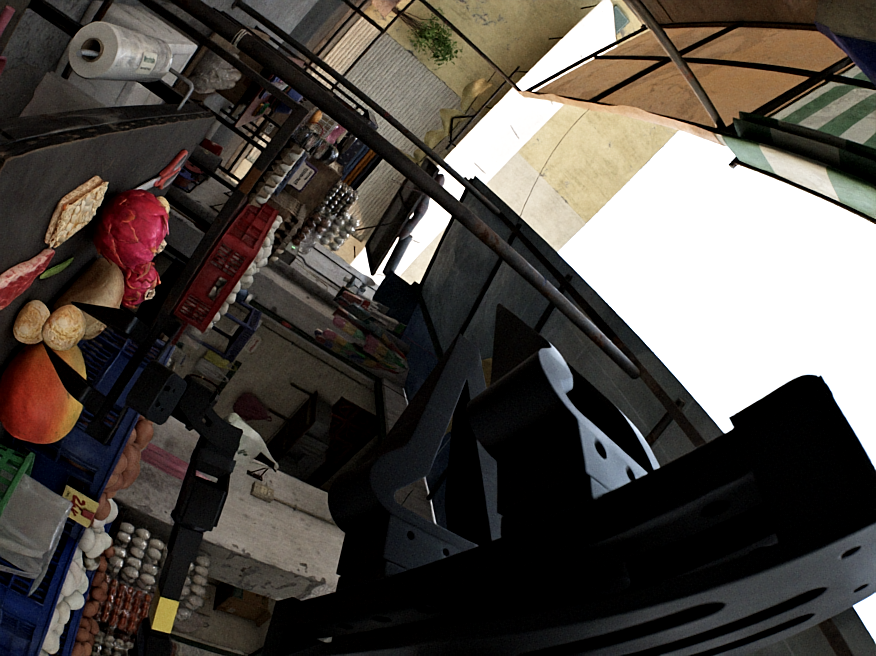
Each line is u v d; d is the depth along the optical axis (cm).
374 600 9.1
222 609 340.3
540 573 7.3
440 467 324.8
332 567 220.4
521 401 8.5
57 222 35.1
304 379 429.7
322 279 479.9
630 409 182.6
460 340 16.3
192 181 410.3
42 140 26.0
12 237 28.6
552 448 8.0
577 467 7.3
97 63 37.2
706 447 6.1
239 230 167.2
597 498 6.9
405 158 121.9
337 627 10.2
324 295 392.1
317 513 243.1
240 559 190.9
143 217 48.6
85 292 51.2
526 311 271.7
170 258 344.9
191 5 90.1
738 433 5.5
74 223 38.4
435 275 422.3
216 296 164.1
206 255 153.5
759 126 145.1
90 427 37.9
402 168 122.6
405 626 9.7
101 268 55.7
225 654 306.3
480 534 12.8
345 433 479.2
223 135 546.0
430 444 12.8
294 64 246.4
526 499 7.7
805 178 130.9
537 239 287.5
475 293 345.3
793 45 235.9
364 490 10.8
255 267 174.5
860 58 109.0
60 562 64.2
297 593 212.5
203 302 160.6
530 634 5.1
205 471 43.3
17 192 25.4
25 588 55.2
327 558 222.9
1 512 41.0
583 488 7.0
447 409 14.0
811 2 222.6
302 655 7.8
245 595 344.1
